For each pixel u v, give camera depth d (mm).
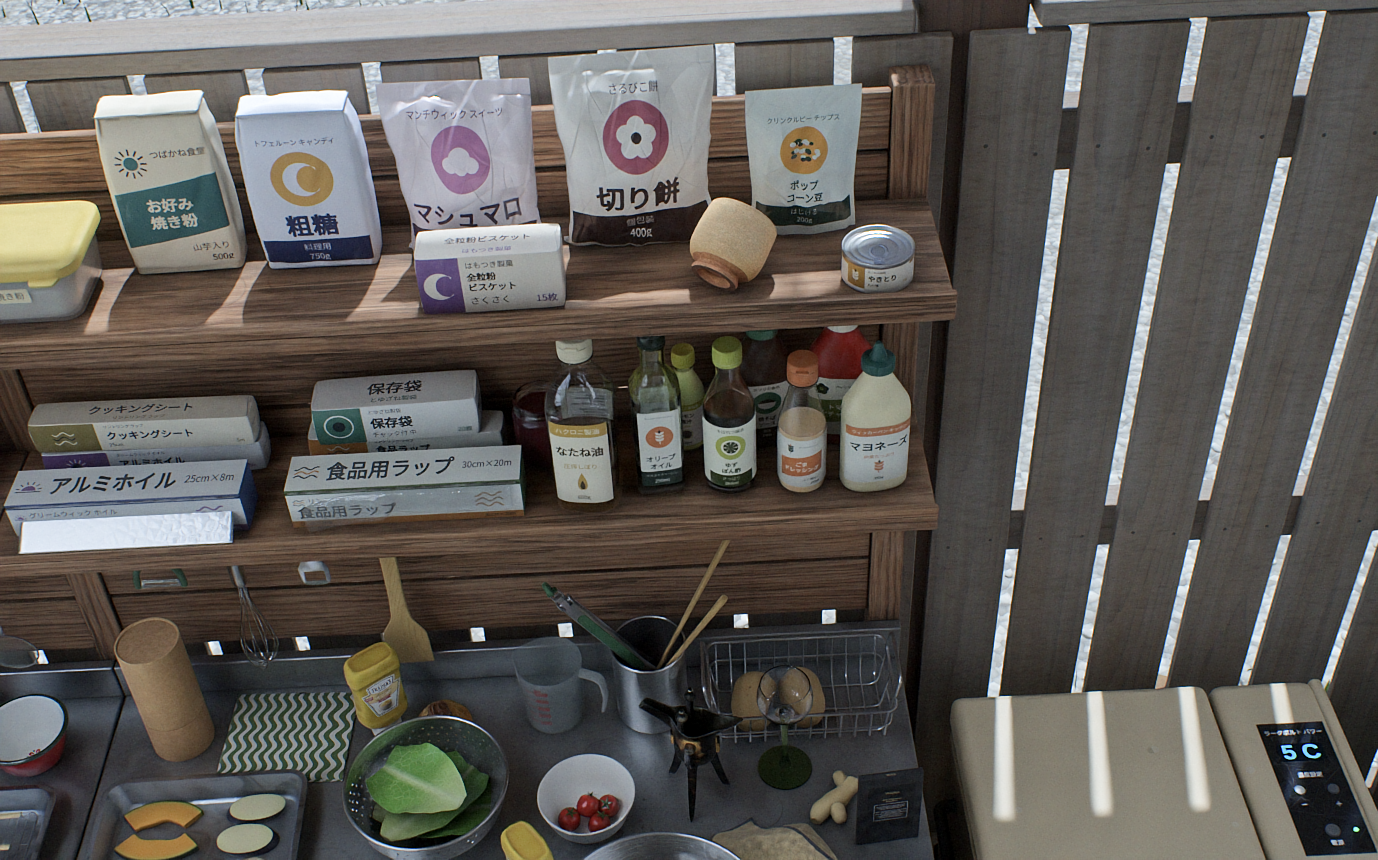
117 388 1924
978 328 1960
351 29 1703
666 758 2129
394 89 1612
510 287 1623
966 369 2002
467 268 1606
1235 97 1760
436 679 2249
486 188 1654
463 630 2291
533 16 1707
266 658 2216
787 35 1696
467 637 2301
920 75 1694
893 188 1763
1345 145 1804
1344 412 2067
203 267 1716
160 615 2185
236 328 1620
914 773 1931
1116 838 2038
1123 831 2046
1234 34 1710
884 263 1619
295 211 1662
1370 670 2406
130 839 2054
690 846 1907
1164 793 2087
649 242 1718
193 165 1633
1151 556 2231
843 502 1838
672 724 1984
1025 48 1714
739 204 1612
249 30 1712
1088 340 1977
